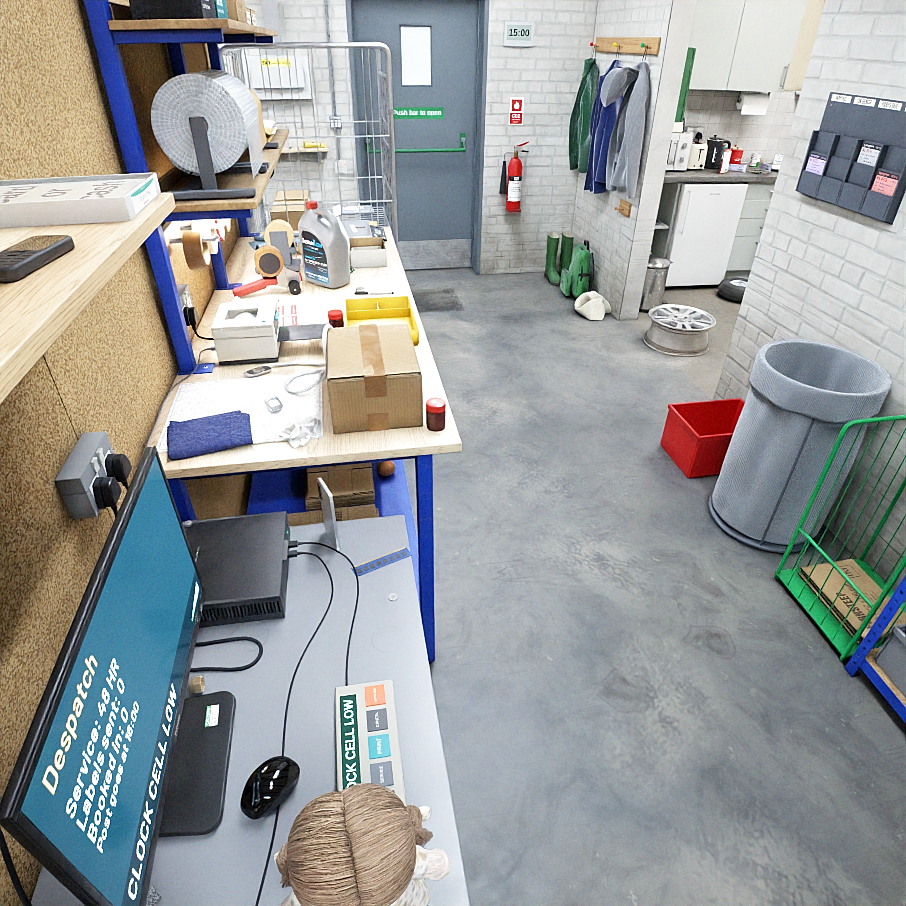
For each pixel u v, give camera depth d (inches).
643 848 58.64
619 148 150.71
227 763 35.80
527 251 200.91
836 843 58.75
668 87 137.26
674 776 64.68
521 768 65.38
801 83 184.17
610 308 175.56
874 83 80.66
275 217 116.92
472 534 96.57
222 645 43.45
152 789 29.28
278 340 68.43
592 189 168.93
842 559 92.66
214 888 30.64
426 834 28.37
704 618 82.92
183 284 67.75
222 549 47.88
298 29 153.98
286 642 43.81
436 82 173.25
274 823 33.35
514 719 70.23
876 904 54.12
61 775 21.21
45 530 36.00
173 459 52.21
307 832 21.13
